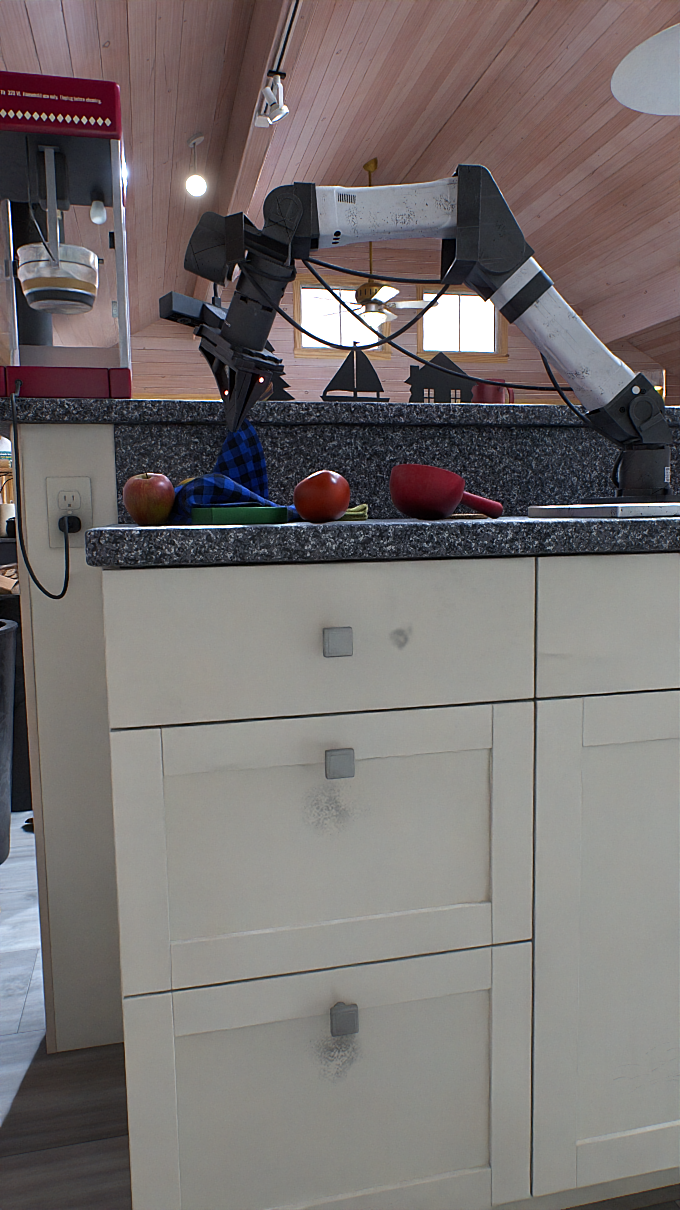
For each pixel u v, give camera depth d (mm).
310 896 901
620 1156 1020
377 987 923
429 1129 964
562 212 7581
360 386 1687
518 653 920
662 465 1042
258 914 890
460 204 978
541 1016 974
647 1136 1026
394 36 4614
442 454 1492
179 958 869
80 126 1325
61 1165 1195
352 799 901
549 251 8307
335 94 4955
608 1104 1016
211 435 1397
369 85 5141
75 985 1444
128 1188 1152
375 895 919
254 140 3840
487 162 7440
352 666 878
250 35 3584
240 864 880
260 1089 911
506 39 5834
